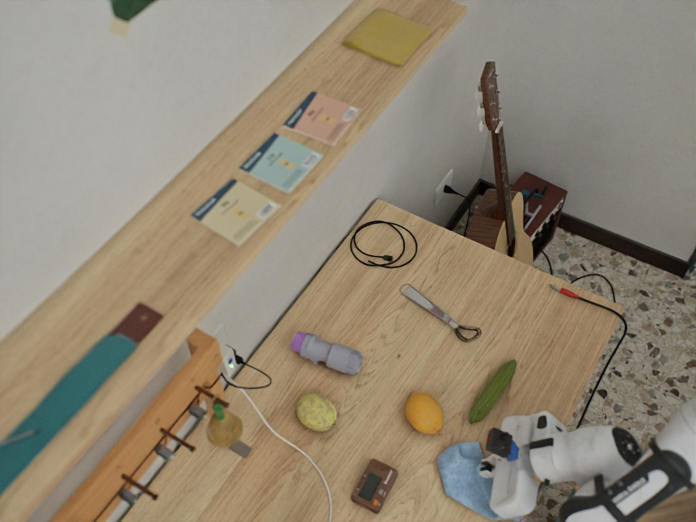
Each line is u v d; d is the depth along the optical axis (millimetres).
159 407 1304
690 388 2636
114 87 1072
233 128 1347
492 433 1521
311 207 1808
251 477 1659
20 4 893
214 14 1195
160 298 1131
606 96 2562
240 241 1190
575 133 2725
